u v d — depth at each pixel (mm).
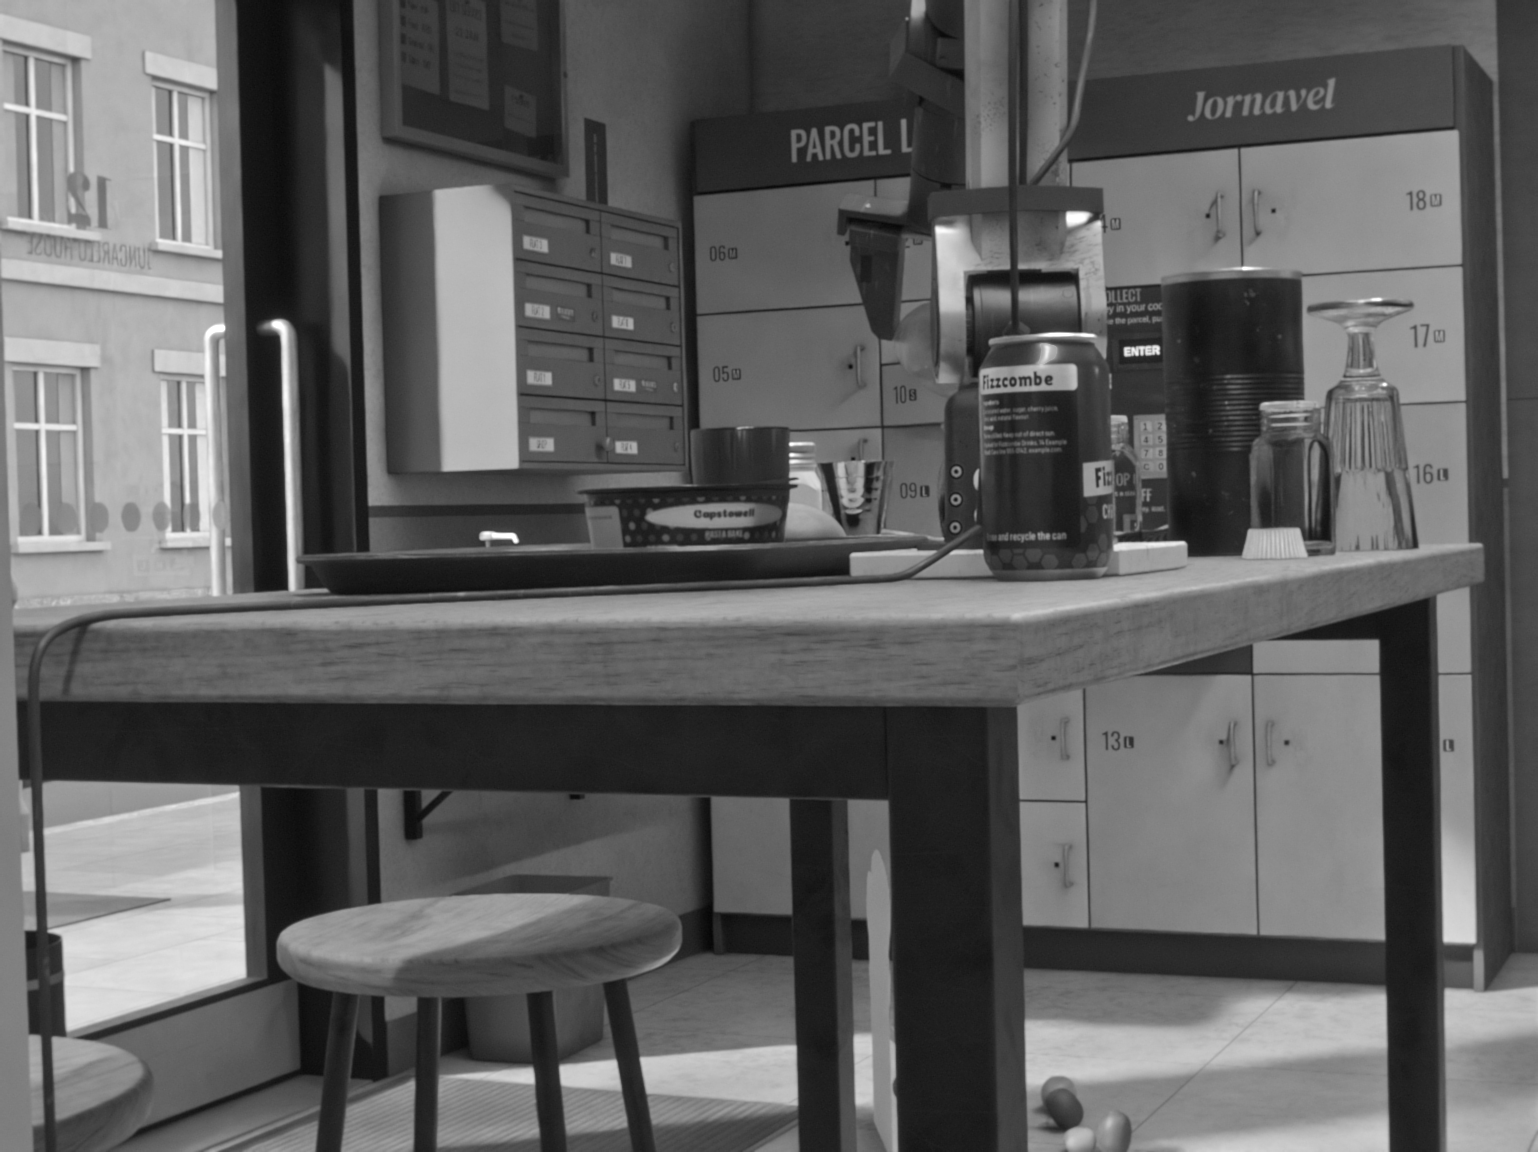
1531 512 5213
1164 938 5127
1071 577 1202
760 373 5412
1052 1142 3788
